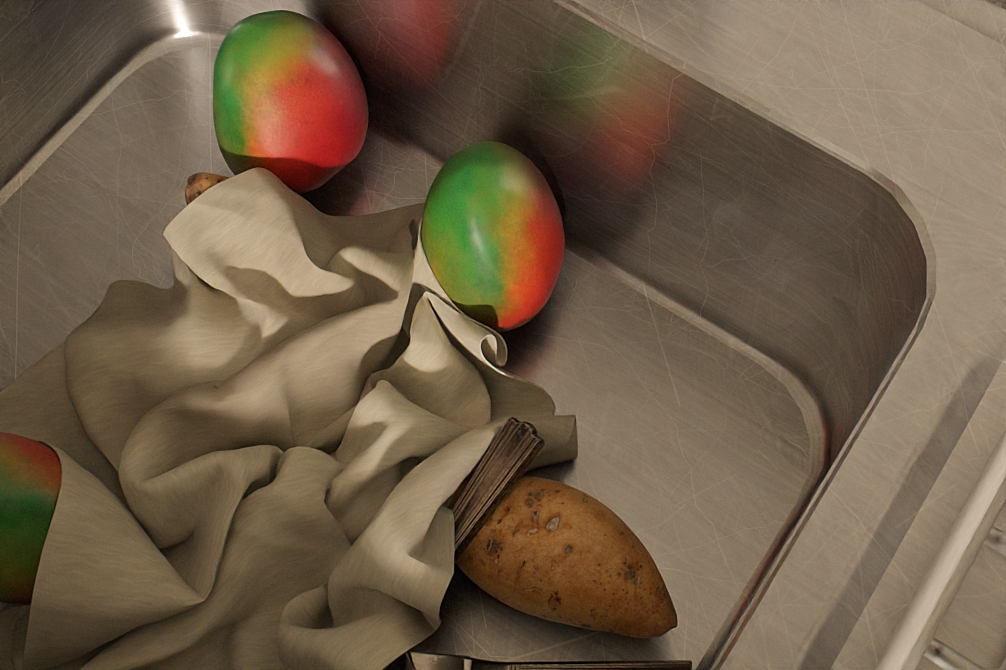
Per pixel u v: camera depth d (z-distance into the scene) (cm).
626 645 75.6
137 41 91.3
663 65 72.3
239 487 73.4
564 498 74.2
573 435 78.9
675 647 75.6
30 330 83.0
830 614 59.5
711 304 83.1
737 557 77.8
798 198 73.2
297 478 73.6
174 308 79.2
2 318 83.3
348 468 74.4
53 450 74.8
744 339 83.3
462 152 79.9
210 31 92.2
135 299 82.4
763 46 72.3
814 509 61.5
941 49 72.5
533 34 76.3
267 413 75.7
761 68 71.7
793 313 79.5
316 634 70.5
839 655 59.3
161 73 91.2
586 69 75.8
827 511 61.5
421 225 81.6
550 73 77.6
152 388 77.1
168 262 85.1
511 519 73.8
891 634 59.8
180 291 80.4
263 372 75.4
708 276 81.5
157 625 72.9
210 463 74.0
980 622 60.1
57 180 87.5
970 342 65.2
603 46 73.9
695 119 73.6
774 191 73.9
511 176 78.9
